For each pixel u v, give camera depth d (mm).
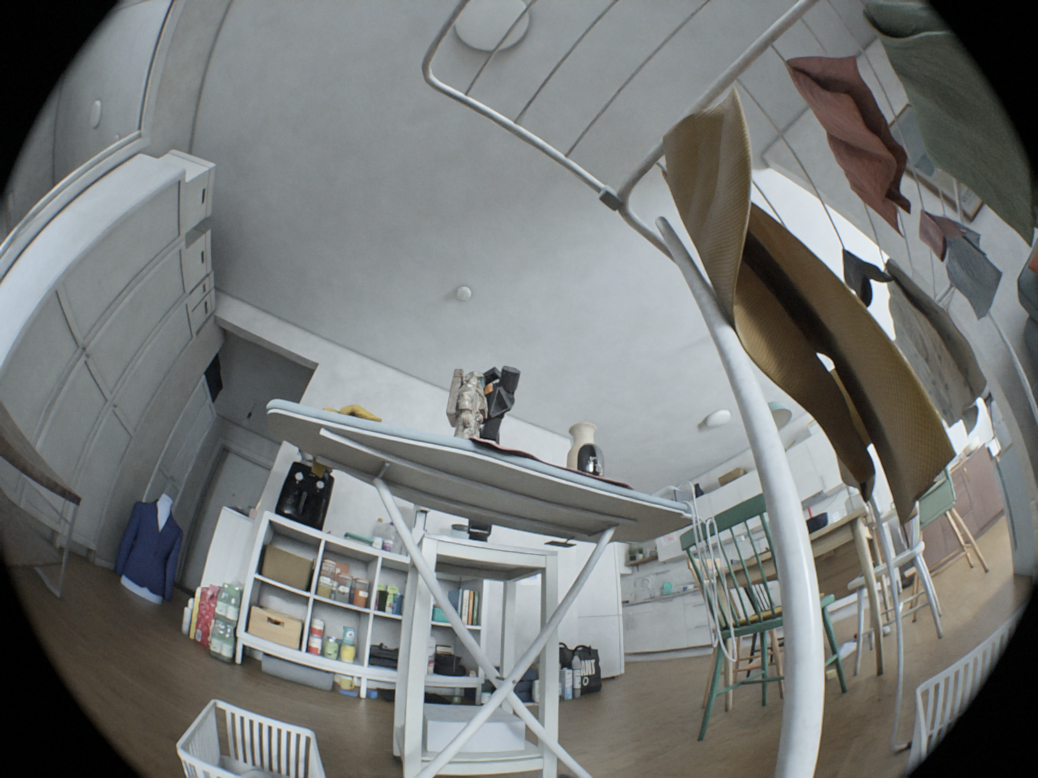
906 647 400
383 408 2767
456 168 1751
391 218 1978
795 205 1692
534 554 914
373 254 2173
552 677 681
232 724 341
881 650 445
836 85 139
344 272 2271
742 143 132
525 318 2601
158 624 685
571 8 1018
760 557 1141
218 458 3383
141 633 457
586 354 2867
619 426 3661
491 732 571
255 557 1309
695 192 218
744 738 510
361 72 1243
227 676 669
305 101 1306
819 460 2861
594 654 2076
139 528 1083
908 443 82
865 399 196
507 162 1728
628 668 2937
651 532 1072
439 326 2671
